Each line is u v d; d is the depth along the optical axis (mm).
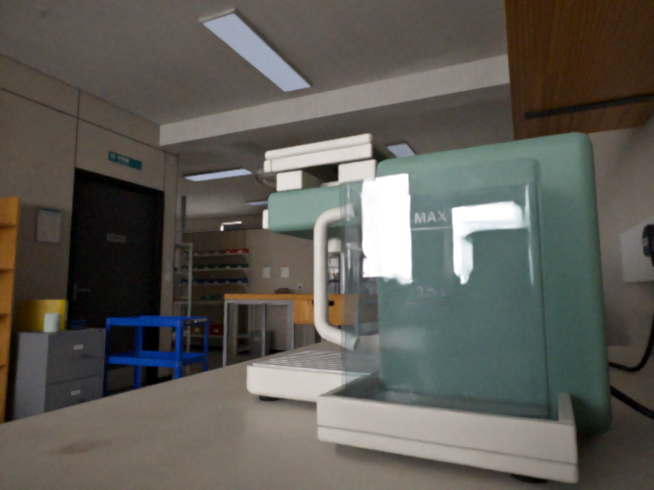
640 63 587
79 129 4103
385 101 3934
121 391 4454
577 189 315
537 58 574
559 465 232
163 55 3538
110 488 240
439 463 273
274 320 7373
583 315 306
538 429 237
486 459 247
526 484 243
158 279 4889
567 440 231
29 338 3188
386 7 2950
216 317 7860
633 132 885
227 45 3339
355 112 4091
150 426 350
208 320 3615
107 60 3611
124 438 321
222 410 396
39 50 3457
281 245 7460
